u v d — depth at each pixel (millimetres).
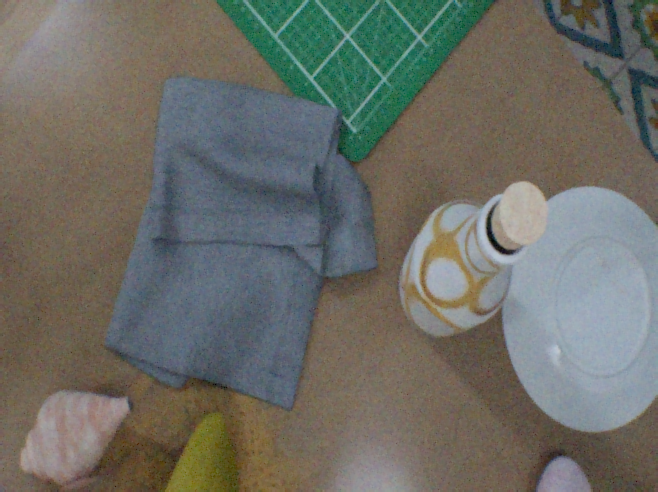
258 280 605
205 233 617
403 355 619
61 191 625
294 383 609
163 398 606
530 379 615
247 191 607
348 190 618
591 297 614
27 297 612
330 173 618
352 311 622
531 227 343
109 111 636
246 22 647
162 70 643
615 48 1174
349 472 605
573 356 605
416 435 610
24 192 624
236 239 615
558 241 623
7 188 624
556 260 619
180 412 605
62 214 623
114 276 618
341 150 635
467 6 657
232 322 601
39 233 620
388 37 650
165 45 646
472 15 656
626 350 610
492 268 396
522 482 608
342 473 604
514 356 619
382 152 640
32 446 564
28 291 613
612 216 630
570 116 651
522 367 617
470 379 618
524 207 344
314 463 604
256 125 624
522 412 616
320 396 612
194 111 615
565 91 654
